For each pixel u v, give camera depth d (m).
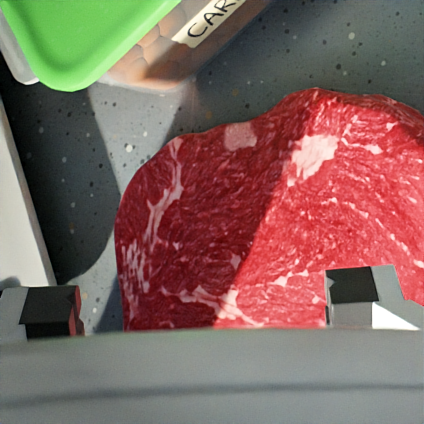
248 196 0.495
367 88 0.498
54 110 0.582
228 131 0.507
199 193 0.508
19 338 0.218
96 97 0.570
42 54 0.490
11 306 0.225
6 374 0.066
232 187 0.500
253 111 0.524
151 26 0.470
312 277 0.471
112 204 0.552
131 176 0.550
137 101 0.557
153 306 0.509
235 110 0.528
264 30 0.529
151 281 0.512
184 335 0.070
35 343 0.070
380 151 0.468
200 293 0.496
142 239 0.519
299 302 0.473
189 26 0.496
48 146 0.579
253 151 0.499
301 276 0.474
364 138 0.472
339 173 0.476
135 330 0.512
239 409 0.063
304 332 0.071
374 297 0.228
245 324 0.482
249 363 0.067
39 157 0.580
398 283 0.232
